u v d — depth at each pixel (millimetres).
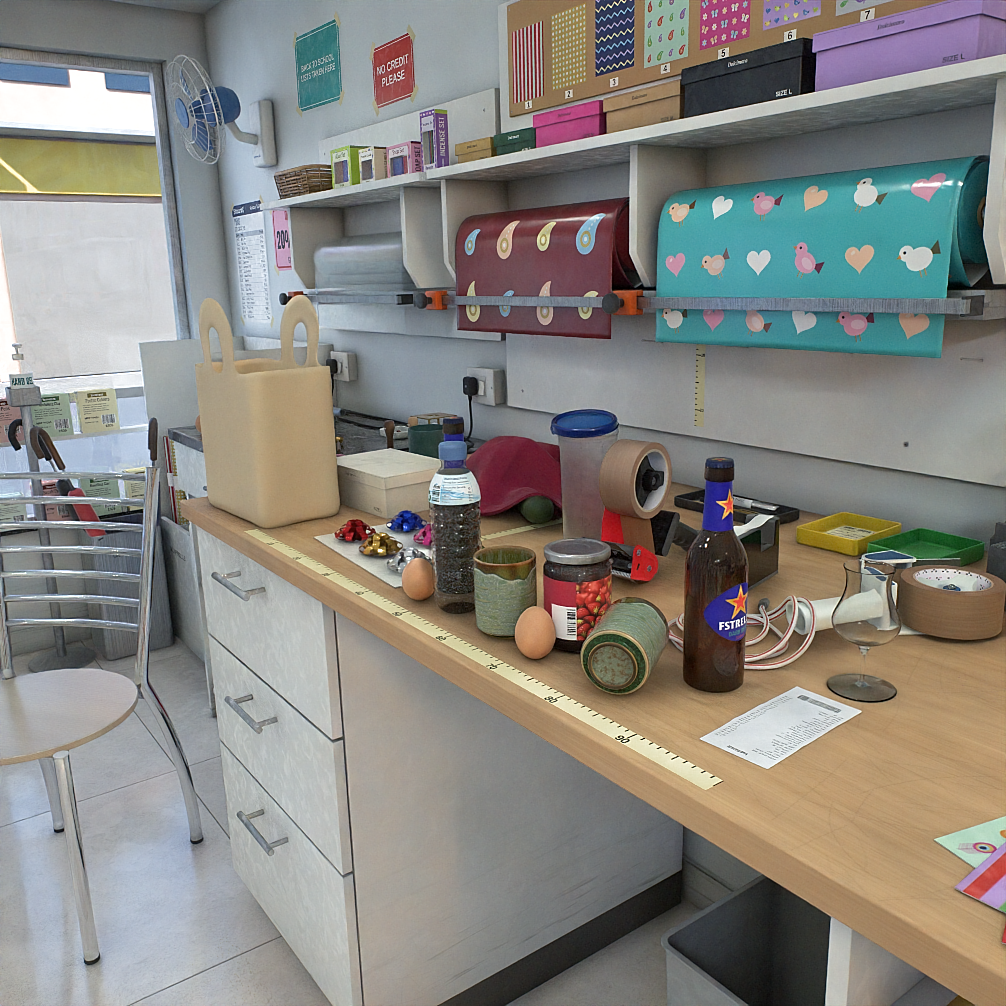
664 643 928
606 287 1612
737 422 1618
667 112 1431
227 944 1859
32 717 1852
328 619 1329
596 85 1758
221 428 1591
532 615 972
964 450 1296
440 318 2343
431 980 1566
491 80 2055
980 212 1132
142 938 1883
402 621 1105
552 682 930
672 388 1731
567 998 1697
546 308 1754
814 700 874
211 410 1617
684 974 1246
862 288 1217
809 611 981
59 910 1975
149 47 3258
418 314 2427
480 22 2054
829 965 689
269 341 3275
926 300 1126
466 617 1112
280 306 3197
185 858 2141
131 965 1809
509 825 1610
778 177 1471
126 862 2132
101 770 2539
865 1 1303
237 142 3275
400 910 1500
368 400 2777
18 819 2316
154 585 3317
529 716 892
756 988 1428
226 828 2254
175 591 3399
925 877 620
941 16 1059
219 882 2052
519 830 1627
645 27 1636
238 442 1546
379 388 2708
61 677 2037
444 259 1990
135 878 2074
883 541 1299
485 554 1068
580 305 1640
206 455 1669
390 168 2195
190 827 2184
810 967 1395
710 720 843
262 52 2991
